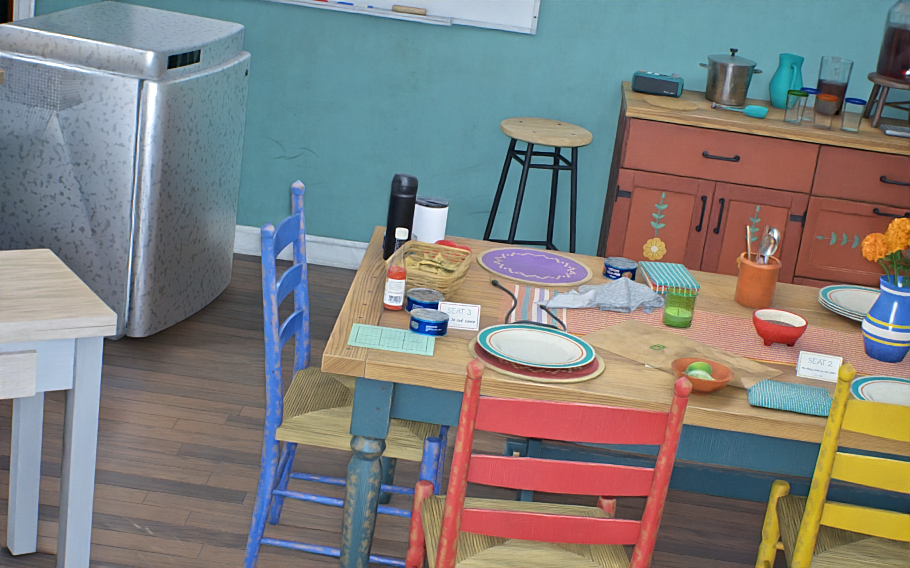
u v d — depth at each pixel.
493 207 5.954
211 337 5.471
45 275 3.589
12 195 5.251
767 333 3.729
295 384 3.997
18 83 5.134
